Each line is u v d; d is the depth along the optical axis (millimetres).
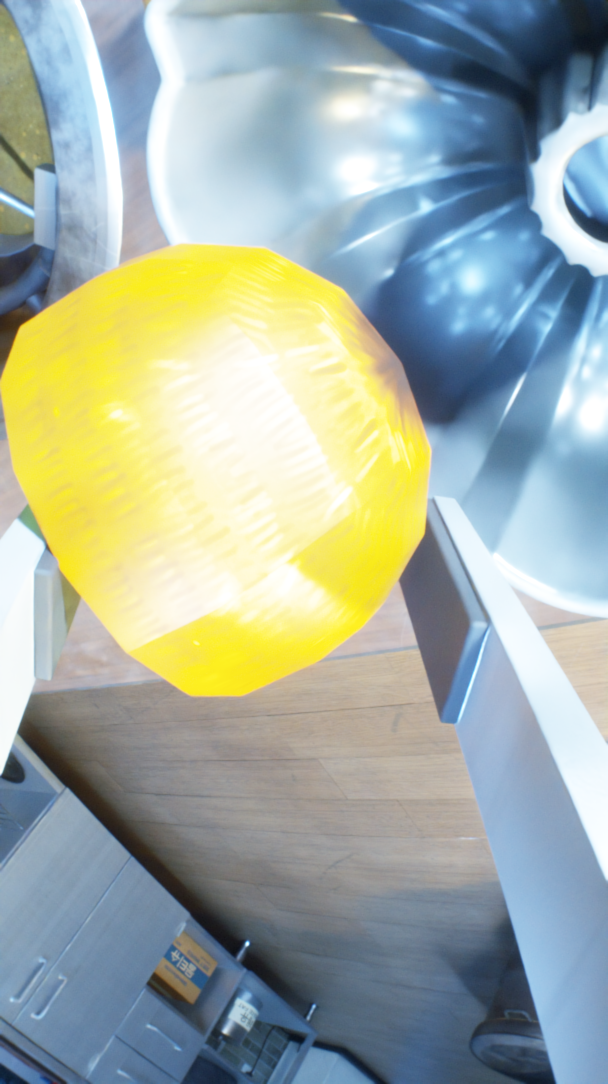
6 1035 2048
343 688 1685
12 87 460
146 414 75
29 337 85
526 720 69
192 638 82
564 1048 50
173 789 2342
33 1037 2124
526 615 84
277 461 77
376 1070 3424
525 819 66
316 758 1891
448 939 2197
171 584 79
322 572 82
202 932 2739
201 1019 2703
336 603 85
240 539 77
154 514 75
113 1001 2369
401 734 1692
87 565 79
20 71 451
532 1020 1422
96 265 376
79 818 2457
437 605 95
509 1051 1448
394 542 88
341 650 468
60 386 78
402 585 113
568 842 57
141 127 322
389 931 2323
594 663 1343
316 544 80
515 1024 1433
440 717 87
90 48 306
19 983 2146
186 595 79
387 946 2403
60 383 78
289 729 1865
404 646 443
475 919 2056
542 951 58
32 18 305
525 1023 1424
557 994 54
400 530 88
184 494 75
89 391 76
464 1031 2632
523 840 65
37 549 79
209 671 87
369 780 1851
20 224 528
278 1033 3579
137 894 2549
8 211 525
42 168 364
